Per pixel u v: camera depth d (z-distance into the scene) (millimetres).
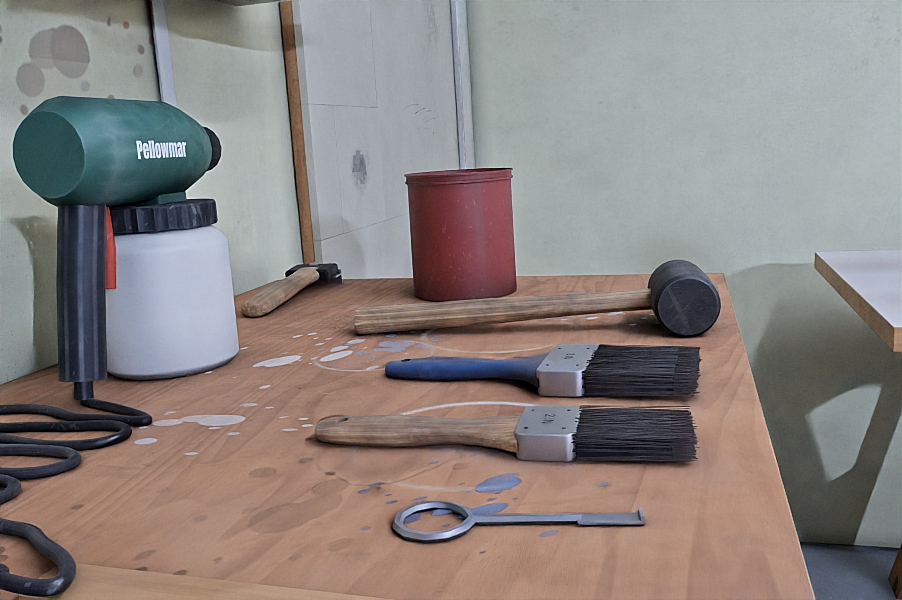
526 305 756
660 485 419
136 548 386
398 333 791
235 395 621
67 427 558
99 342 611
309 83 1222
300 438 520
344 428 498
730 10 1903
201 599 332
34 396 651
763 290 2003
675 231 2030
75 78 799
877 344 1959
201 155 700
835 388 2003
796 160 1928
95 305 607
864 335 1963
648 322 773
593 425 464
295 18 1199
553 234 2109
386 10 1543
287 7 1199
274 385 641
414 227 941
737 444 466
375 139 1482
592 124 2032
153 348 667
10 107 722
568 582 334
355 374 658
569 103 2037
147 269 656
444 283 923
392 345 743
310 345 764
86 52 814
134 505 434
